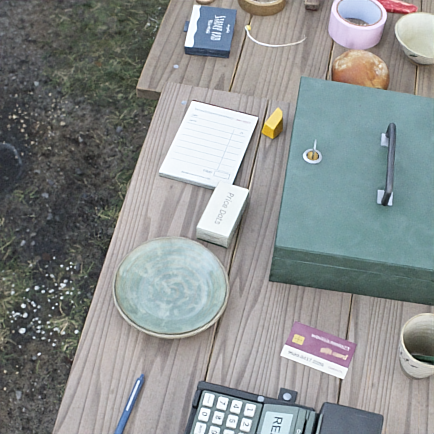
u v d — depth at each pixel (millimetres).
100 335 958
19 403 1832
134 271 989
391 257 955
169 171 1081
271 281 1021
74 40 2444
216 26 1308
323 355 980
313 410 917
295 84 1286
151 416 914
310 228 962
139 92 1254
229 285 1014
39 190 2141
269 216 1075
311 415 884
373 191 1002
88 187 2165
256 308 1002
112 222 2117
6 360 1882
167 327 954
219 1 1371
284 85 1282
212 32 1299
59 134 2247
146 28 2507
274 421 884
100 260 2054
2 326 1925
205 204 1073
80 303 1982
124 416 900
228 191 1051
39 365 1887
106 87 2358
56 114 2284
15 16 2479
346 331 1002
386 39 1370
